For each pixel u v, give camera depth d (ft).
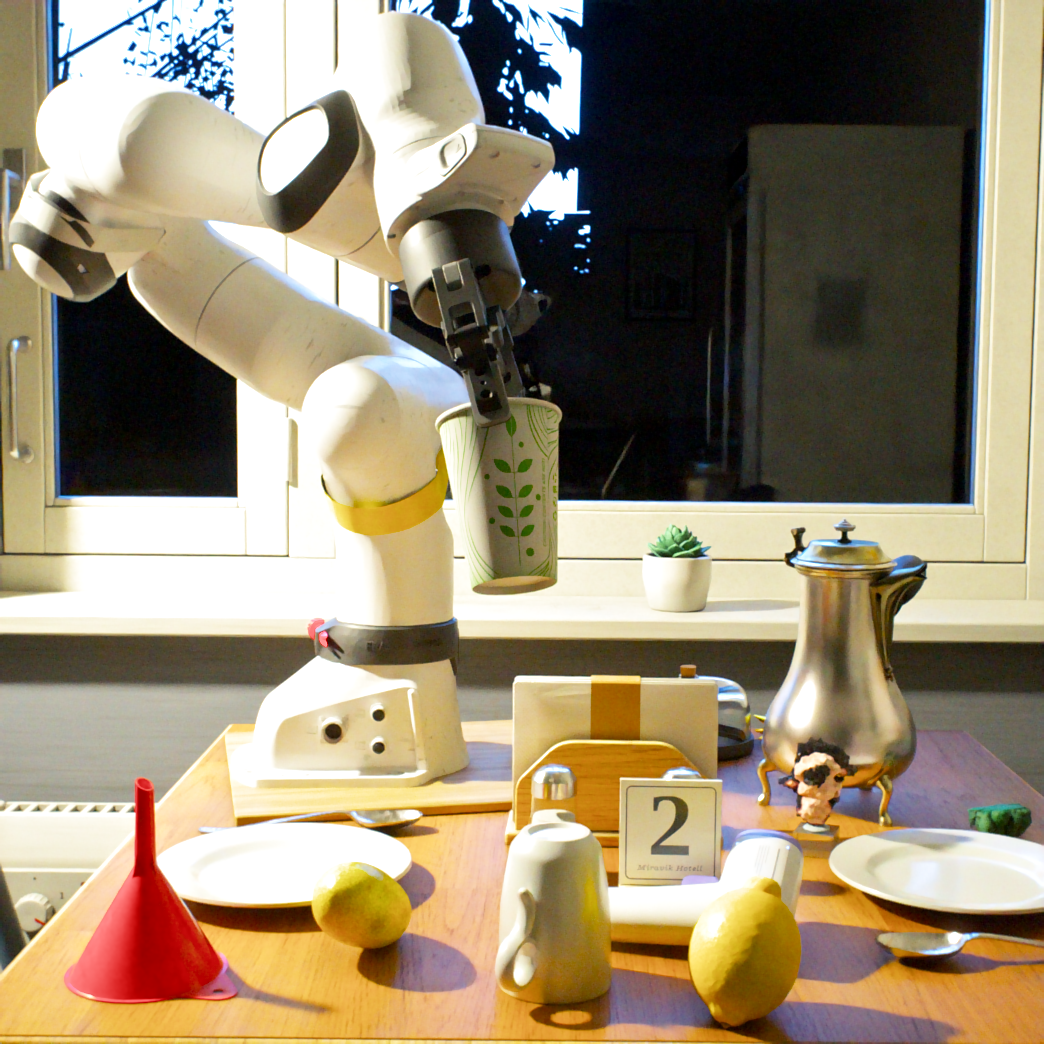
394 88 3.387
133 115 3.977
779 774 4.821
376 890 3.185
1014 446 6.389
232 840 3.922
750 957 2.885
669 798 3.481
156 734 5.979
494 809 4.375
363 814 4.225
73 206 4.406
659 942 3.302
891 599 4.303
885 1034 2.912
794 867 3.377
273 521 6.421
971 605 6.255
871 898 3.675
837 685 4.297
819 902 3.644
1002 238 6.317
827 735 4.255
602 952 3.080
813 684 4.327
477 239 3.241
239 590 6.434
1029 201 6.304
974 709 5.965
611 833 4.061
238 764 4.647
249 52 6.258
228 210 4.096
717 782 3.474
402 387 4.391
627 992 3.100
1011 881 3.739
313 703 4.569
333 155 3.430
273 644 5.948
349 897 3.152
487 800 4.385
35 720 5.975
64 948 3.311
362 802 4.353
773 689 5.960
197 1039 2.873
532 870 3.044
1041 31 6.246
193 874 3.693
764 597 6.433
